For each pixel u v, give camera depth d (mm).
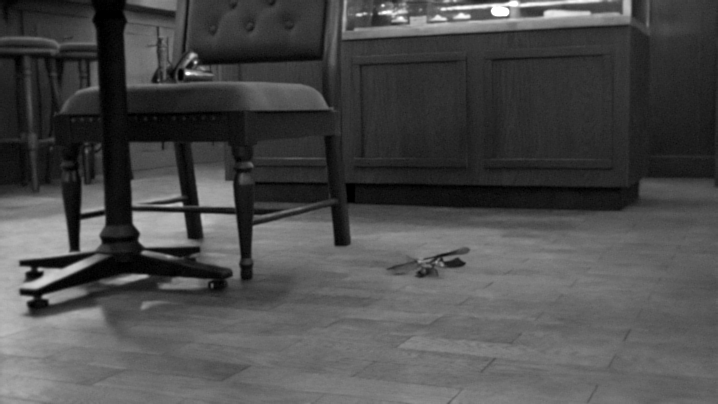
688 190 3584
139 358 1284
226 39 2321
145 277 1918
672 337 1342
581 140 2929
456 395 1094
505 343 1327
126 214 1835
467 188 3142
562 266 1951
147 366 1243
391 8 3684
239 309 1590
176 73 2042
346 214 2299
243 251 1859
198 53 2355
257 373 1200
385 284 1790
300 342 1355
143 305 1639
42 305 1634
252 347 1333
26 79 4091
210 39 2348
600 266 1942
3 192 4124
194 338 1392
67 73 4977
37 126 4790
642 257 2045
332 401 1078
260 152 3416
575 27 2896
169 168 5662
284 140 3370
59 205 3482
